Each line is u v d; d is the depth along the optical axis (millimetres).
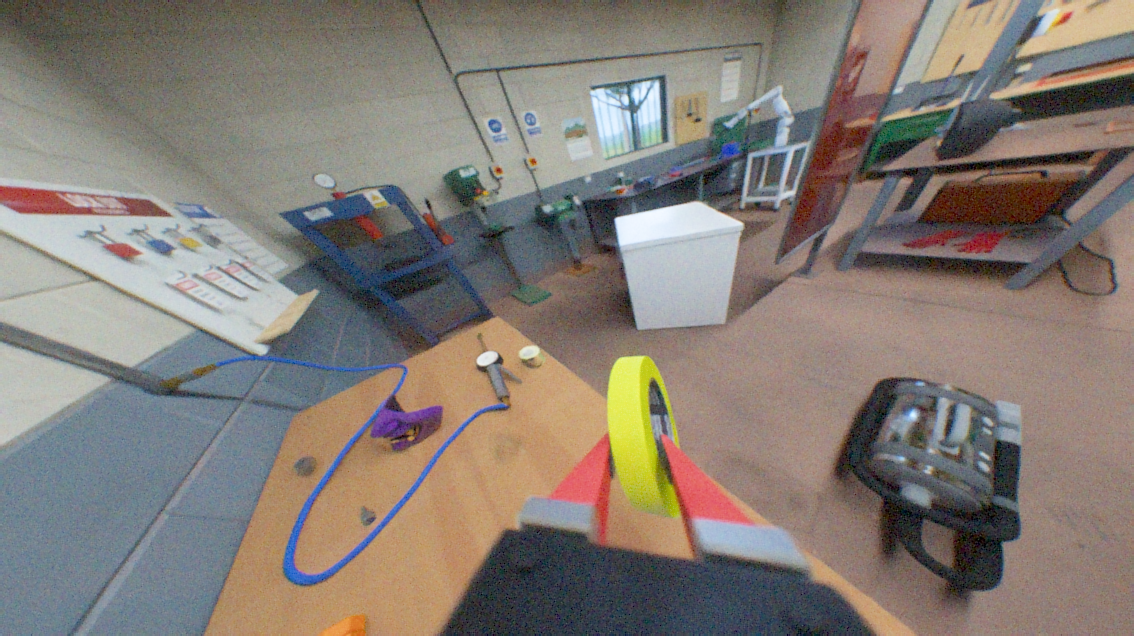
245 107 1416
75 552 294
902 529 626
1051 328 1098
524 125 2227
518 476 390
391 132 1784
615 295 2299
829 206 1376
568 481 104
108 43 1147
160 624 304
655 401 218
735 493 875
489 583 58
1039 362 995
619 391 154
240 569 372
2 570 256
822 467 878
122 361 466
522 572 60
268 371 731
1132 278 1207
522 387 554
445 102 1871
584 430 430
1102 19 2101
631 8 2282
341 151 1692
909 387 860
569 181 2703
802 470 885
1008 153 1124
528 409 498
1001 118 1099
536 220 2694
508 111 2114
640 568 59
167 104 1287
